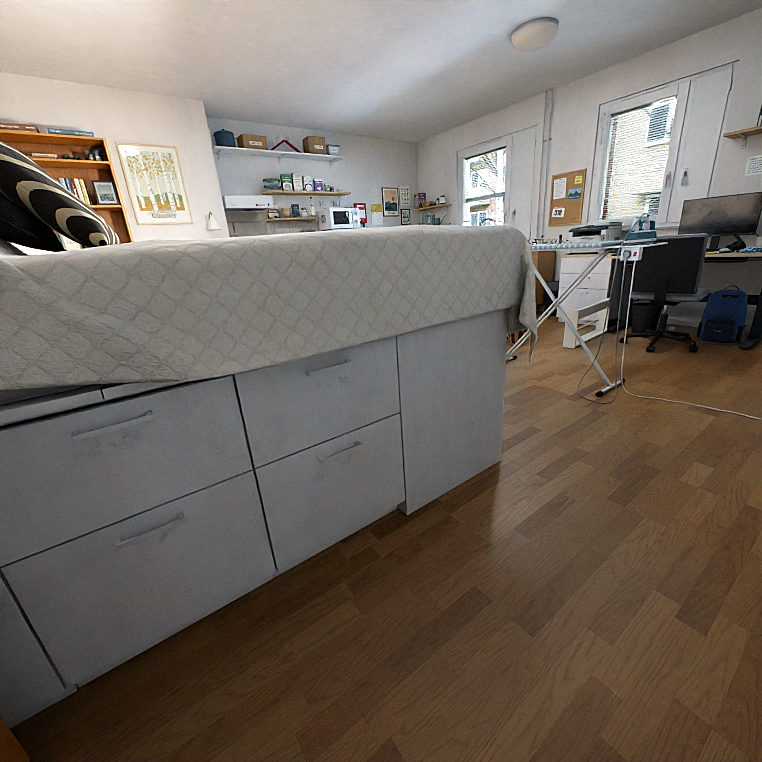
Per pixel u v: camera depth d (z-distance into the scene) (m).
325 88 3.697
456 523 1.339
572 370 2.736
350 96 3.938
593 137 3.940
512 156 4.743
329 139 5.083
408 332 1.114
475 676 0.864
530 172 4.597
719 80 3.105
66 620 0.797
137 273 0.692
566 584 1.074
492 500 1.443
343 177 5.332
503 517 1.351
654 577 1.075
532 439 1.852
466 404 1.446
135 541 0.815
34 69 2.933
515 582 1.093
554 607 1.011
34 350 0.629
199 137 3.810
